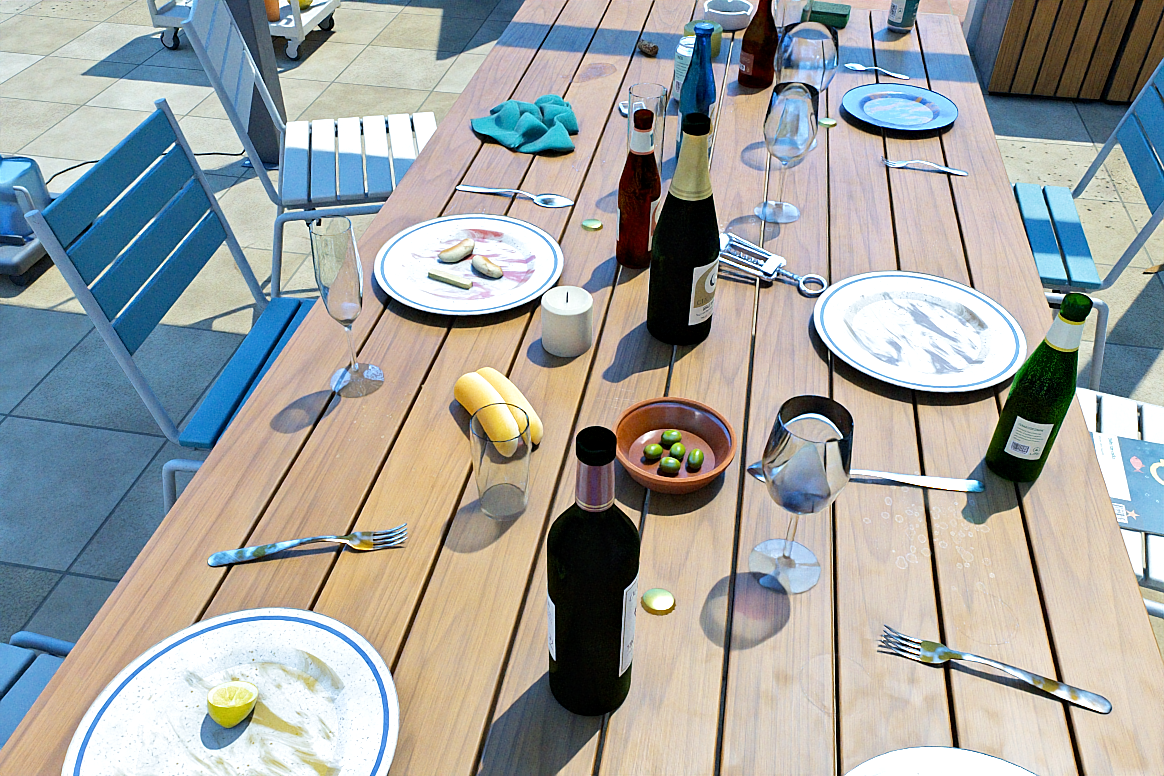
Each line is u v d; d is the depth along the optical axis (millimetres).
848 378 1236
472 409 1135
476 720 861
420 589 972
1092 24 3526
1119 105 3716
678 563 1000
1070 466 1117
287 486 1079
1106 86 3691
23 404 2326
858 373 1244
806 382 1229
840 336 1280
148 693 863
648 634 933
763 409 1188
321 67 3930
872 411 1187
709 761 834
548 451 1126
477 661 907
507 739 847
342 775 806
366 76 3866
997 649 925
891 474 1092
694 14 2262
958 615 954
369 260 1437
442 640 925
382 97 3714
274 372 1233
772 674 900
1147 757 843
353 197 2216
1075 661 916
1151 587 1405
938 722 865
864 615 953
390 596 964
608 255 1455
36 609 1870
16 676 1244
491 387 1140
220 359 2467
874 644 927
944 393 1215
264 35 3052
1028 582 987
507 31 2165
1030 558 1026
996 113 3655
